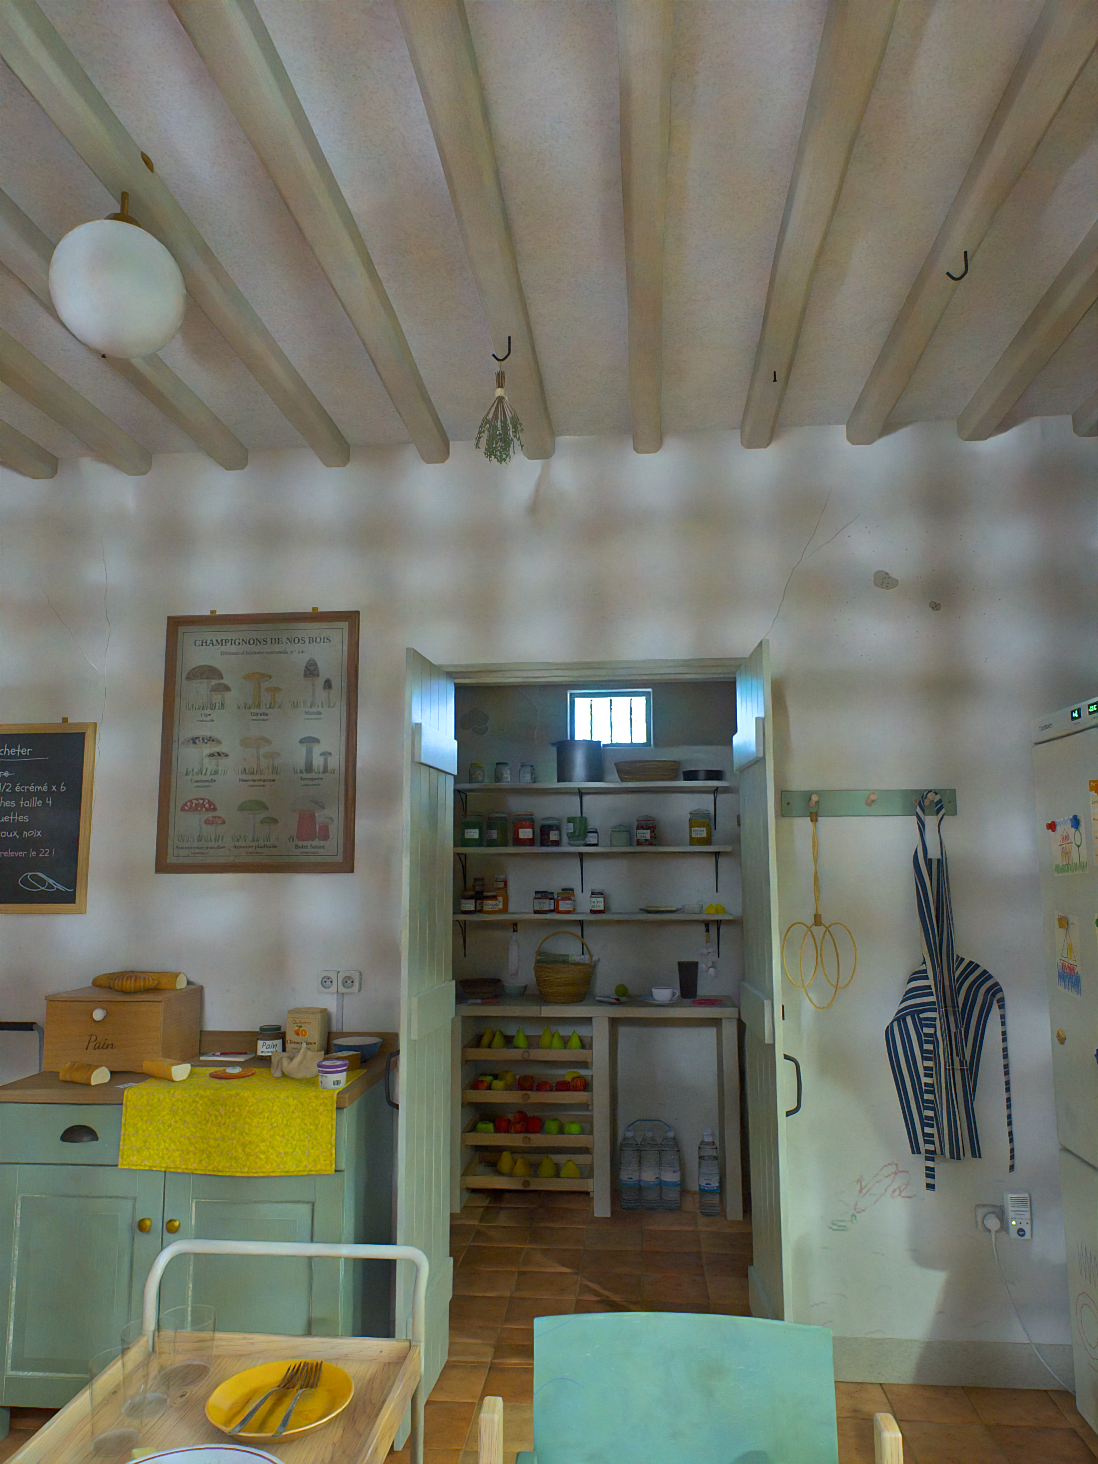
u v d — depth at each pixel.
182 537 3.346
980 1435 2.543
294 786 3.189
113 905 3.199
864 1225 2.872
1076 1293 2.568
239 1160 2.508
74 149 1.870
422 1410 1.430
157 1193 2.543
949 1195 2.863
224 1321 2.487
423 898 2.777
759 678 2.685
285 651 3.252
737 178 2.046
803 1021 2.962
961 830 2.994
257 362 2.638
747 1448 1.171
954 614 3.081
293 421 2.988
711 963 4.518
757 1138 2.788
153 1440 1.246
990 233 2.228
